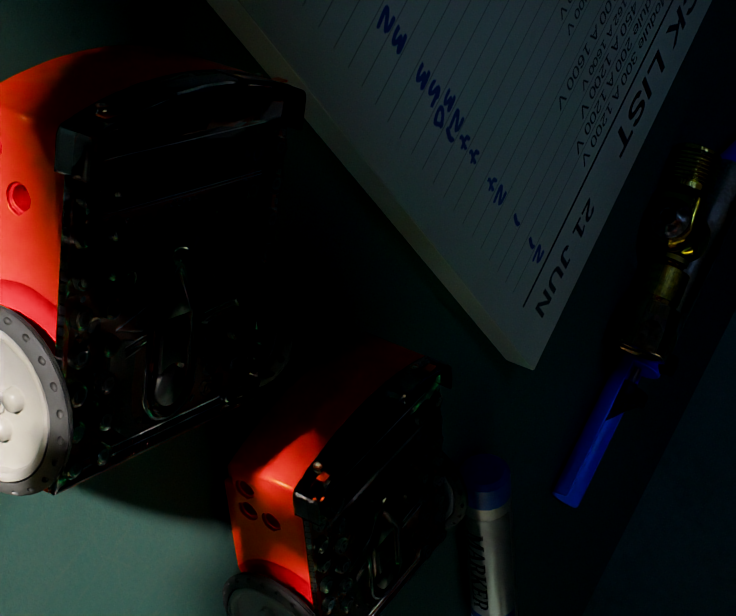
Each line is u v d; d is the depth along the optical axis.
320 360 0.397
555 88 0.458
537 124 0.455
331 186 0.388
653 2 0.502
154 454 0.360
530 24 0.428
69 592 0.349
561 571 0.665
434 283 0.458
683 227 0.586
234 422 0.386
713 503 0.739
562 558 0.660
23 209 0.264
